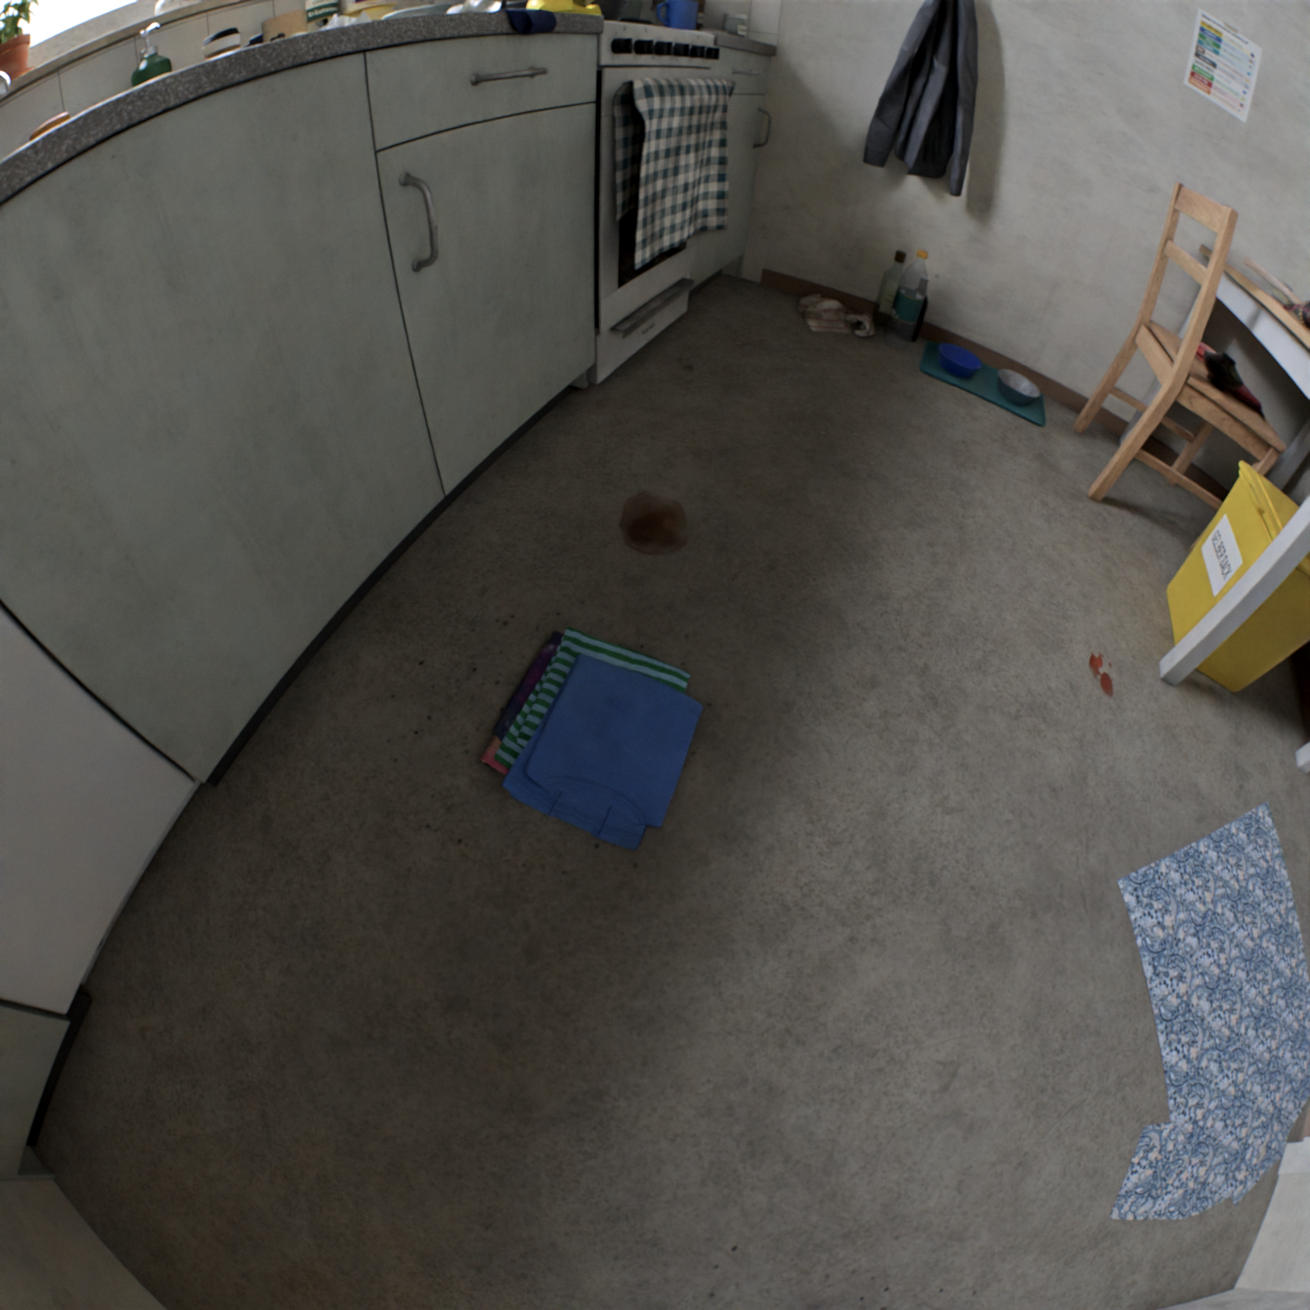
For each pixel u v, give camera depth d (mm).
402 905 689
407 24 352
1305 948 610
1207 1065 528
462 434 915
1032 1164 501
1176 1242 342
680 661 918
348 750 801
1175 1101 507
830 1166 531
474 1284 412
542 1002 640
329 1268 383
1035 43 721
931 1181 507
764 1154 543
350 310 581
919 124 1052
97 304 285
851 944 696
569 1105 570
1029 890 733
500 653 908
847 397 1374
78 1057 449
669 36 728
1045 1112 544
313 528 699
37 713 372
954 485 1215
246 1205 409
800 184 1426
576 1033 622
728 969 676
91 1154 358
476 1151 524
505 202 706
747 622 966
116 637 454
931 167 1179
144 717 520
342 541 763
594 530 1059
